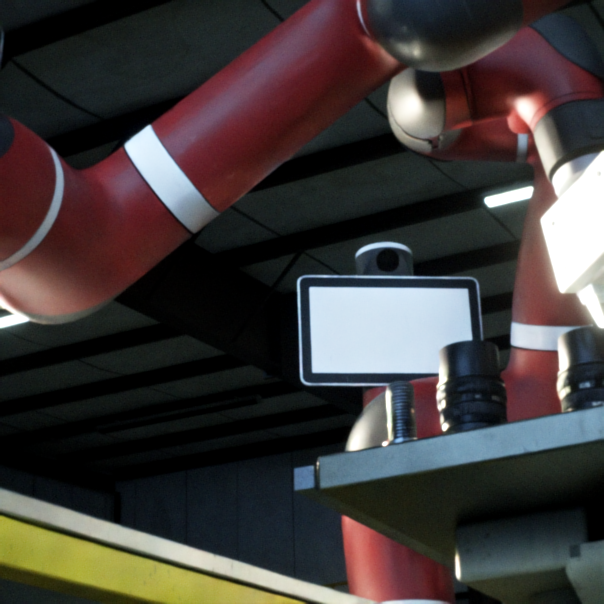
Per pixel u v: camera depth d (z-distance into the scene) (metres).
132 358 15.960
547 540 0.954
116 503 21.398
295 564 19.821
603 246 1.243
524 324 1.763
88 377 16.664
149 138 1.249
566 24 1.343
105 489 21.118
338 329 1.893
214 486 20.883
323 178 11.519
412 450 0.882
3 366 15.842
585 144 1.279
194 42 9.202
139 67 9.489
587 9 9.141
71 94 9.821
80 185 1.199
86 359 15.929
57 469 20.237
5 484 19.280
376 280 1.928
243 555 20.223
